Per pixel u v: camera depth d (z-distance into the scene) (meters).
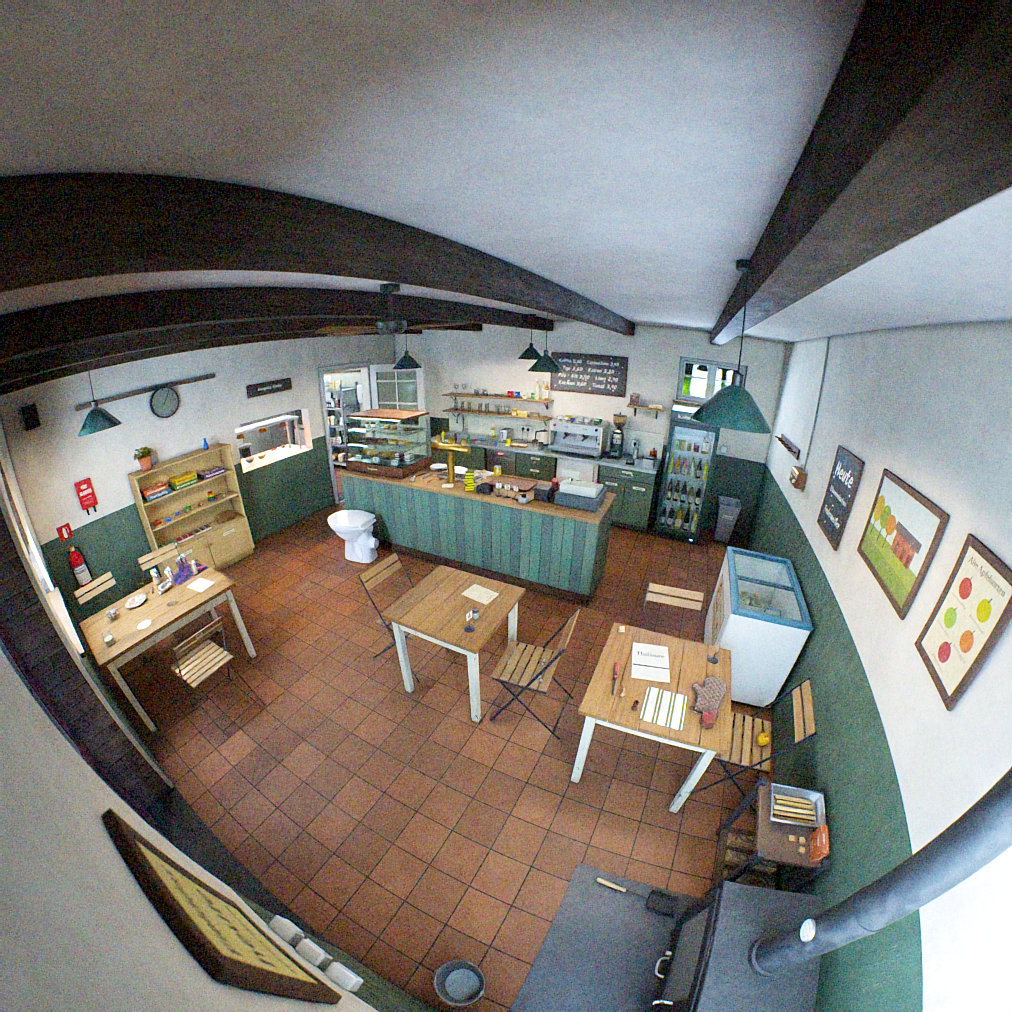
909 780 0.819
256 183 0.550
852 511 1.916
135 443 3.100
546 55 0.282
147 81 0.170
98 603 2.922
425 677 2.938
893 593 1.294
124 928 0.140
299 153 0.477
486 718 2.603
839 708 1.527
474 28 0.233
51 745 0.295
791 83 0.230
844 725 1.420
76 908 0.106
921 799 0.717
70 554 2.552
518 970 1.165
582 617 3.646
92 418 1.673
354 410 7.425
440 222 0.993
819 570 2.296
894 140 0.142
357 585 4.045
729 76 0.258
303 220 0.700
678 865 1.597
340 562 4.457
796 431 3.365
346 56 0.255
